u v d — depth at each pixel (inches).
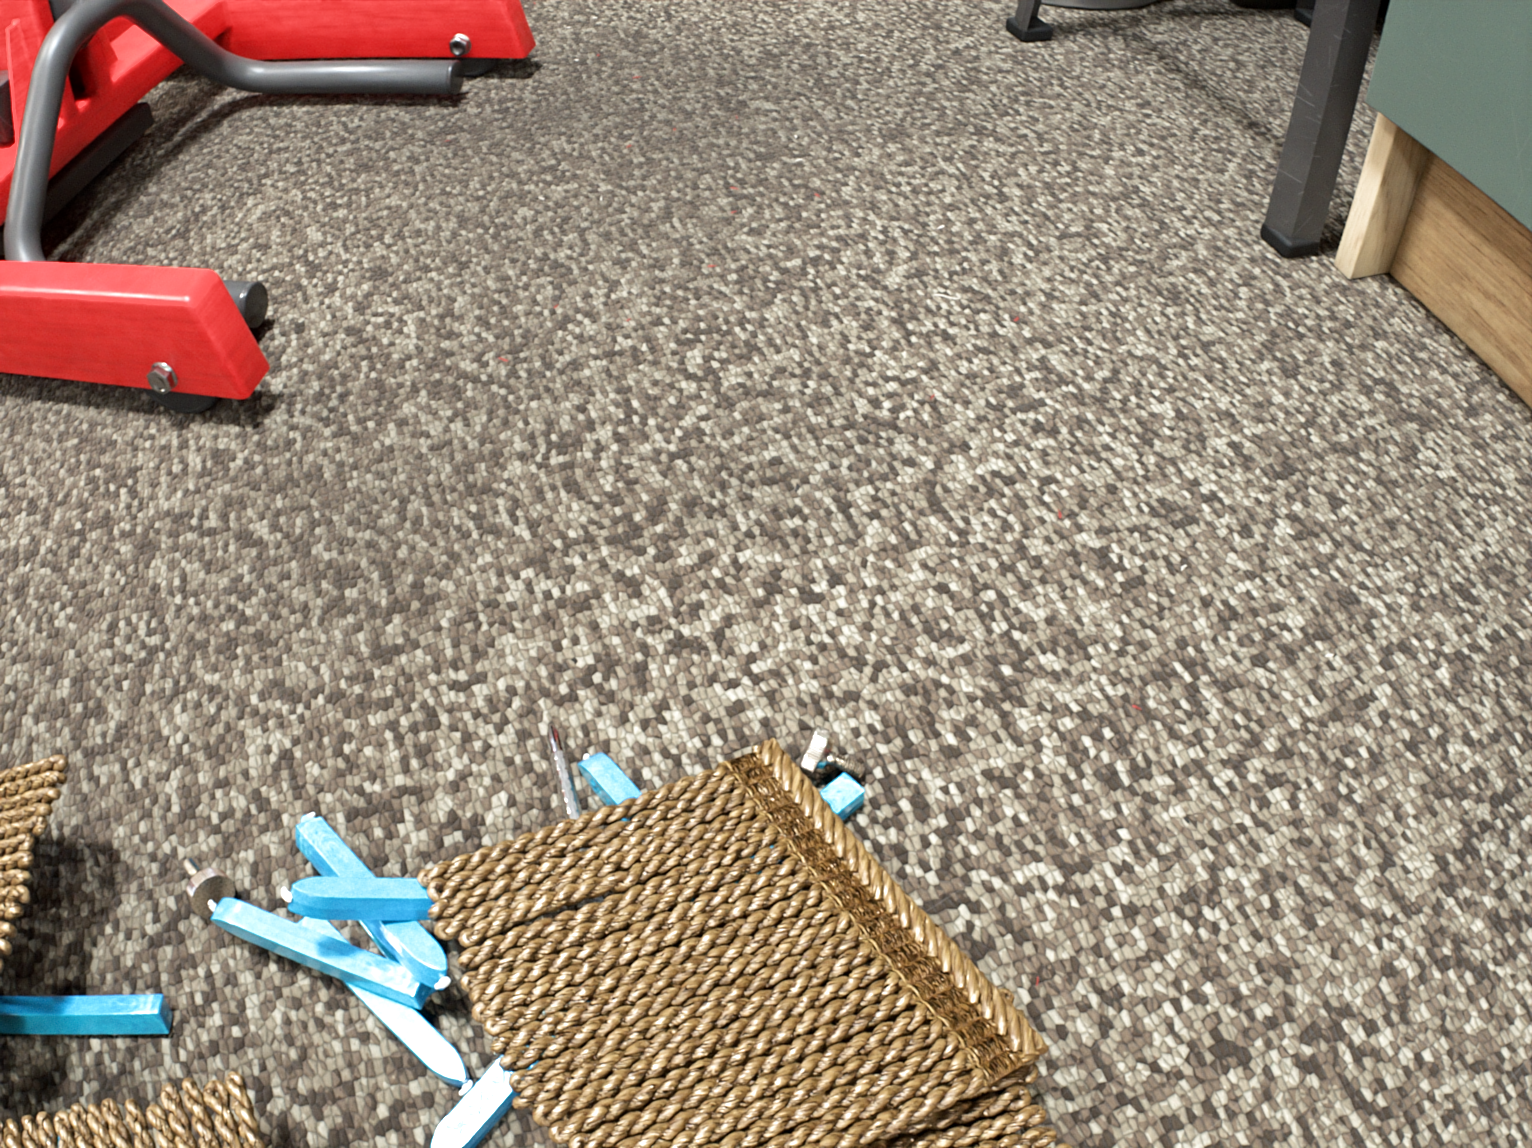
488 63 34.80
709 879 16.03
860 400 24.57
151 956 16.00
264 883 17.01
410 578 21.24
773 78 34.93
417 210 29.80
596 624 20.58
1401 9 22.57
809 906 15.82
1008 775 18.57
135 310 22.07
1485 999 15.45
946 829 17.93
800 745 18.96
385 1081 15.00
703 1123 12.84
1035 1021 15.78
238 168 31.98
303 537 21.91
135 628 20.33
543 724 19.17
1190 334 26.41
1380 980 15.86
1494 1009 15.31
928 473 23.14
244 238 29.24
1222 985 16.01
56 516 22.30
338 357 25.62
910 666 20.02
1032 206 29.98
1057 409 24.48
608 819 17.14
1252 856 17.46
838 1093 13.24
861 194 30.14
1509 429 24.58
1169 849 17.60
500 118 33.29
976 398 24.66
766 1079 13.39
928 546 21.85
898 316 26.54
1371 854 17.36
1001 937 16.69
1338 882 17.06
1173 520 22.36
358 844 17.57
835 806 17.75
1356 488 23.07
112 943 16.08
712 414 24.24
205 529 22.05
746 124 32.78
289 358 25.64
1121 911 16.91
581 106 33.68
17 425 24.32
